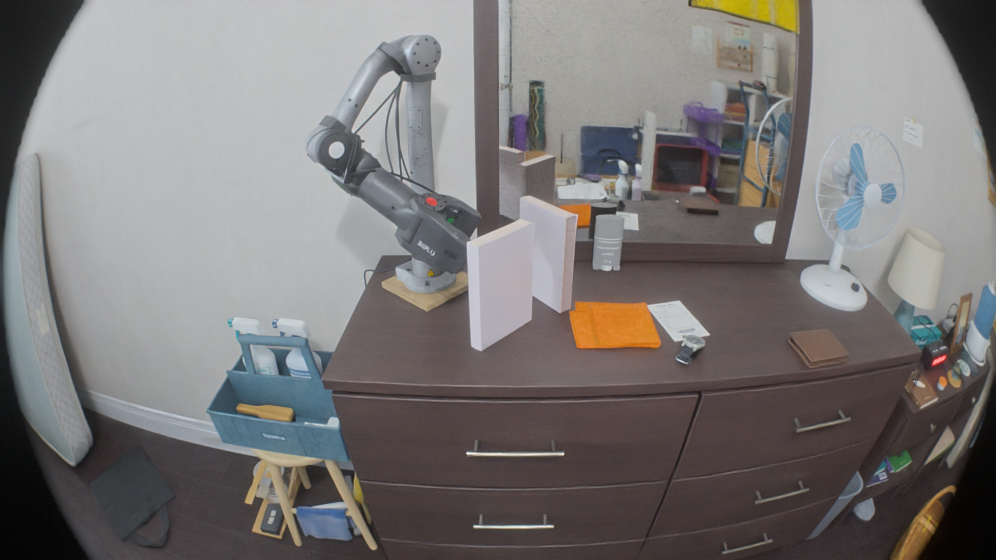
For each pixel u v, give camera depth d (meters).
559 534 0.938
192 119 0.985
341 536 1.223
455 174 1.068
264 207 1.103
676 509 0.904
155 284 1.216
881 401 0.782
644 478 0.845
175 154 1.026
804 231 1.111
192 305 1.247
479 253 0.727
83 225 1.113
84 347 1.374
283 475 1.344
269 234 1.138
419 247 0.779
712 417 0.770
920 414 0.855
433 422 0.773
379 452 0.815
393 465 0.831
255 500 1.357
